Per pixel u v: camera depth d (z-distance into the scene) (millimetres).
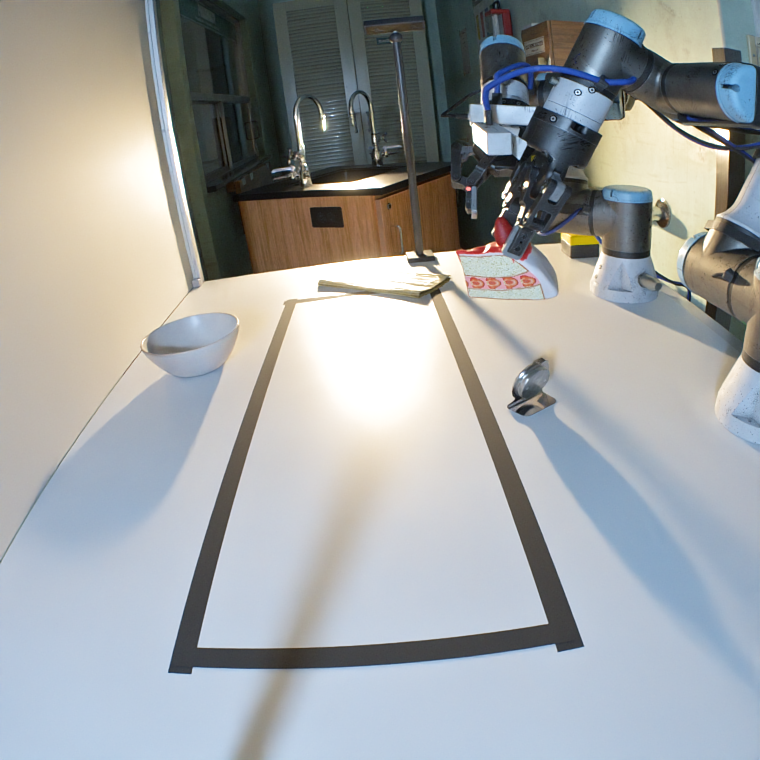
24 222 582
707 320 833
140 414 731
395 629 395
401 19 947
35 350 607
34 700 321
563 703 317
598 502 495
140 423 709
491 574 436
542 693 328
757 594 362
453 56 3072
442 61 3487
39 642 379
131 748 295
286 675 362
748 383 532
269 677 360
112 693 339
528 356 771
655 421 598
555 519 484
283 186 1857
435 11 3283
